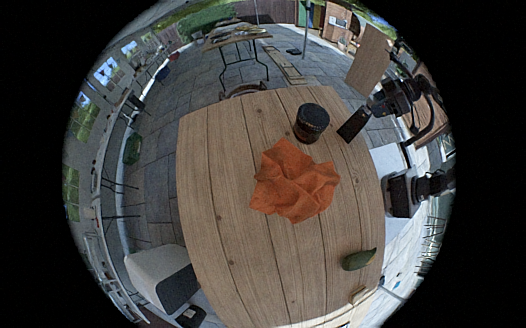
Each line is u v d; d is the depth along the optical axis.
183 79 1.744
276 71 1.471
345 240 0.264
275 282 0.255
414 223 0.643
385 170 0.405
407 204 0.217
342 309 0.167
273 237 0.293
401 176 0.258
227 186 0.338
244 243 0.296
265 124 0.375
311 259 0.264
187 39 2.787
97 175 0.522
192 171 0.361
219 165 0.356
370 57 0.602
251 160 0.350
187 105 1.465
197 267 0.282
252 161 0.349
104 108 0.723
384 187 0.358
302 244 0.280
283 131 0.363
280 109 0.385
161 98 1.686
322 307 0.196
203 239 0.306
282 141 0.354
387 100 0.122
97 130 0.674
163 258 0.636
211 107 0.421
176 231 1.043
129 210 1.167
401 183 0.258
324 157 0.331
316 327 0.148
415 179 0.193
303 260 0.267
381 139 1.059
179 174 0.364
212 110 0.415
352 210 0.284
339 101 0.379
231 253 0.291
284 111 0.382
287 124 0.368
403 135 1.019
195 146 0.383
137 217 1.125
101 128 0.778
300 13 1.713
